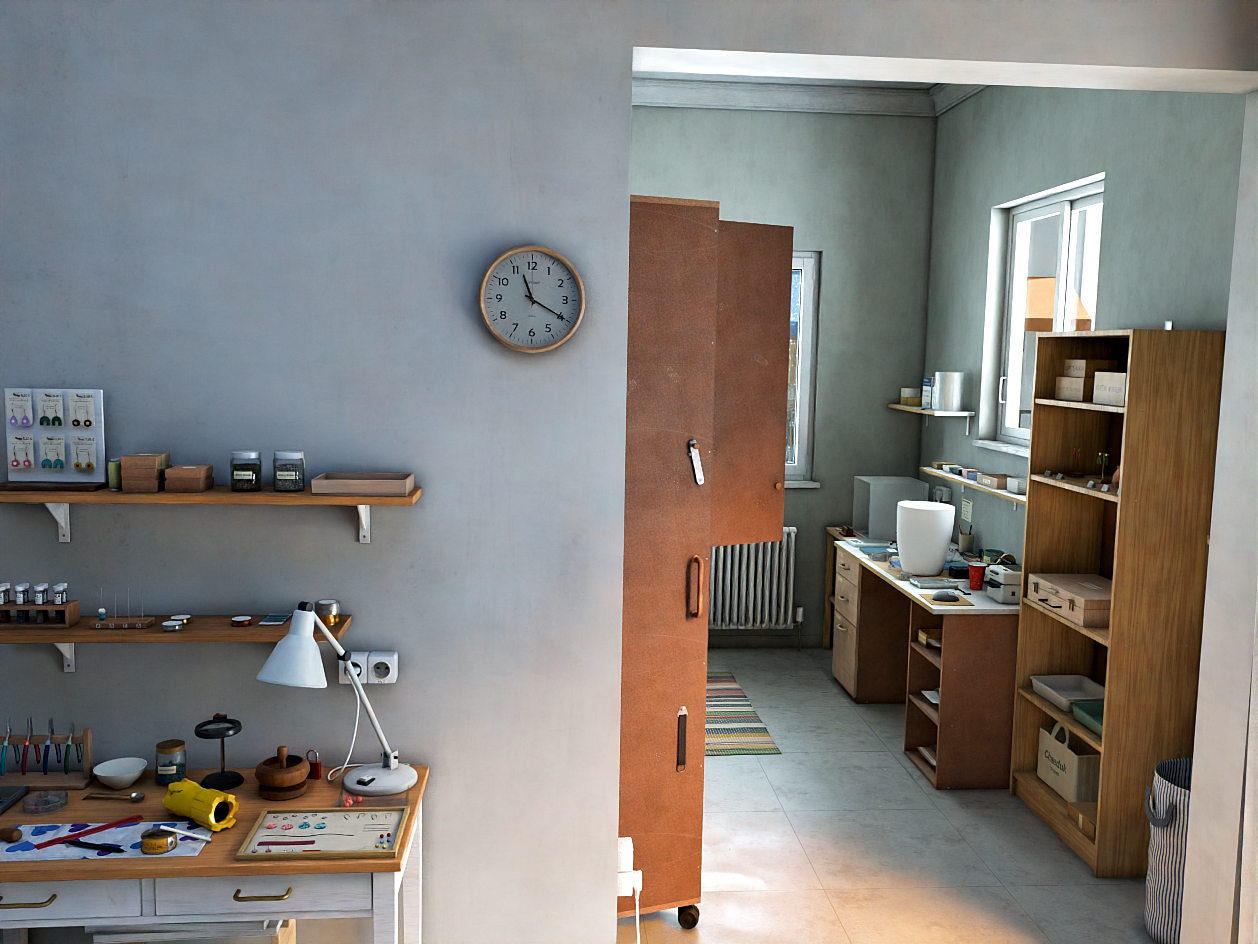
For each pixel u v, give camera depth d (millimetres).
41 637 2323
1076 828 3815
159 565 2495
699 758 3217
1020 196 5052
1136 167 4062
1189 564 3573
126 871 2062
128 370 2441
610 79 2457
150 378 2447
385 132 2430
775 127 6085
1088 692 4211
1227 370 2857
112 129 2382
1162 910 3239
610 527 2573
